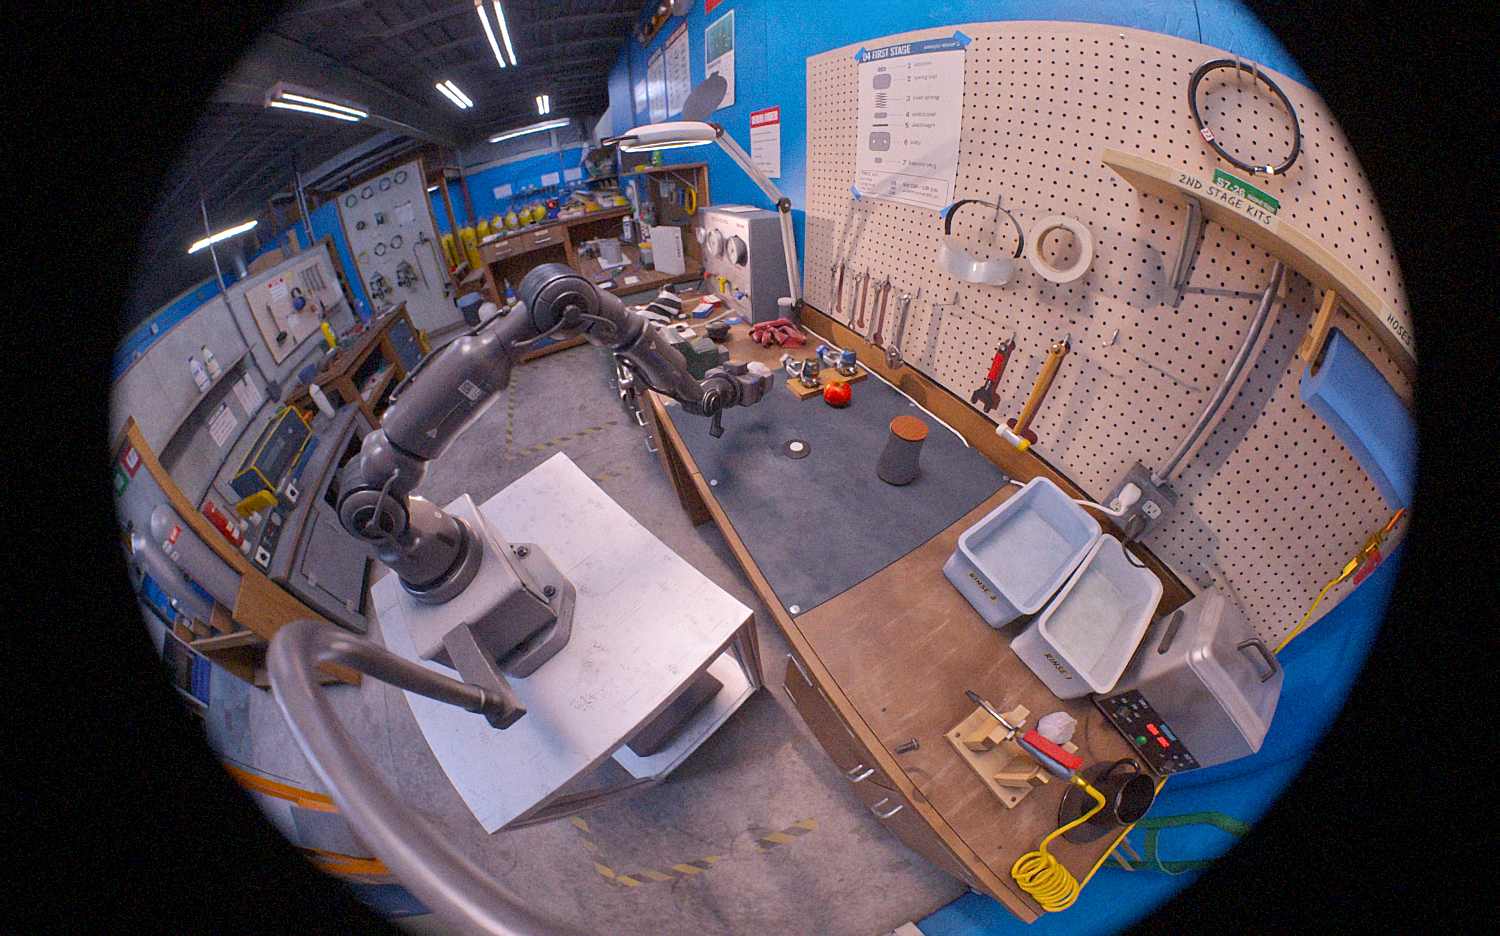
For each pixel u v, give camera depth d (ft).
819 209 3.132
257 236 4.377
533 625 1.249
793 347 3.789
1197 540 1.078
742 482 2.382
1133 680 0.845
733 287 4.275
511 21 4.083
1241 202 0.336
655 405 3.081
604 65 9.559
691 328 4.228
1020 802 0.753
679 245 5.691
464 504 1.372
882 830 2.052
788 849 1.957
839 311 3.506
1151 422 1.301
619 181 11.713
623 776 2.597
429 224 9.653
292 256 3.833
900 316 2.651
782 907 1.294
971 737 1.024
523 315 0.961
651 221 6.604
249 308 2.561
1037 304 1.816
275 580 1.838
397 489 0.814
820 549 1.980
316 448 3.866
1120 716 0.812
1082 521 1.654
